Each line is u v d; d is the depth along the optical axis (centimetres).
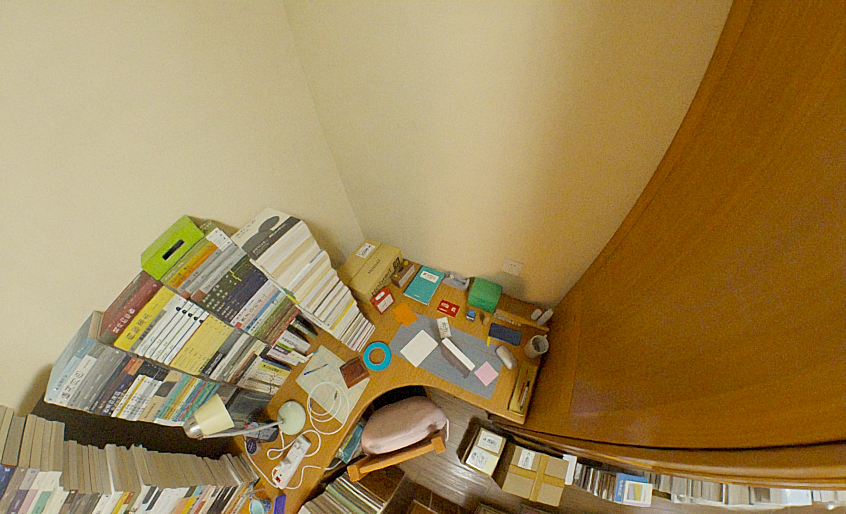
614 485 55.1
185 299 39.0
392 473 91.7
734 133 11.6
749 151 9.7
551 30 25.7
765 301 7.8
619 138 33.8
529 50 30.8
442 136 57.8
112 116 16.9
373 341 91.2
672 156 26.4
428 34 36.3
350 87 56.3
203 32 24.9
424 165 69.3
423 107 53.0
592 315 50.9
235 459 50.9
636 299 33.1
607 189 43.6
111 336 21.0
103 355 19.0
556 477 68.5
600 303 48.5
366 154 77.2
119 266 27.2
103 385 18.0
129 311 25.0
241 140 49.7
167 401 33.4
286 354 78.0
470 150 57.2
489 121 48.0
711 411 10.1
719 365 11.5
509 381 73.8
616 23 18.6
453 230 87.0
